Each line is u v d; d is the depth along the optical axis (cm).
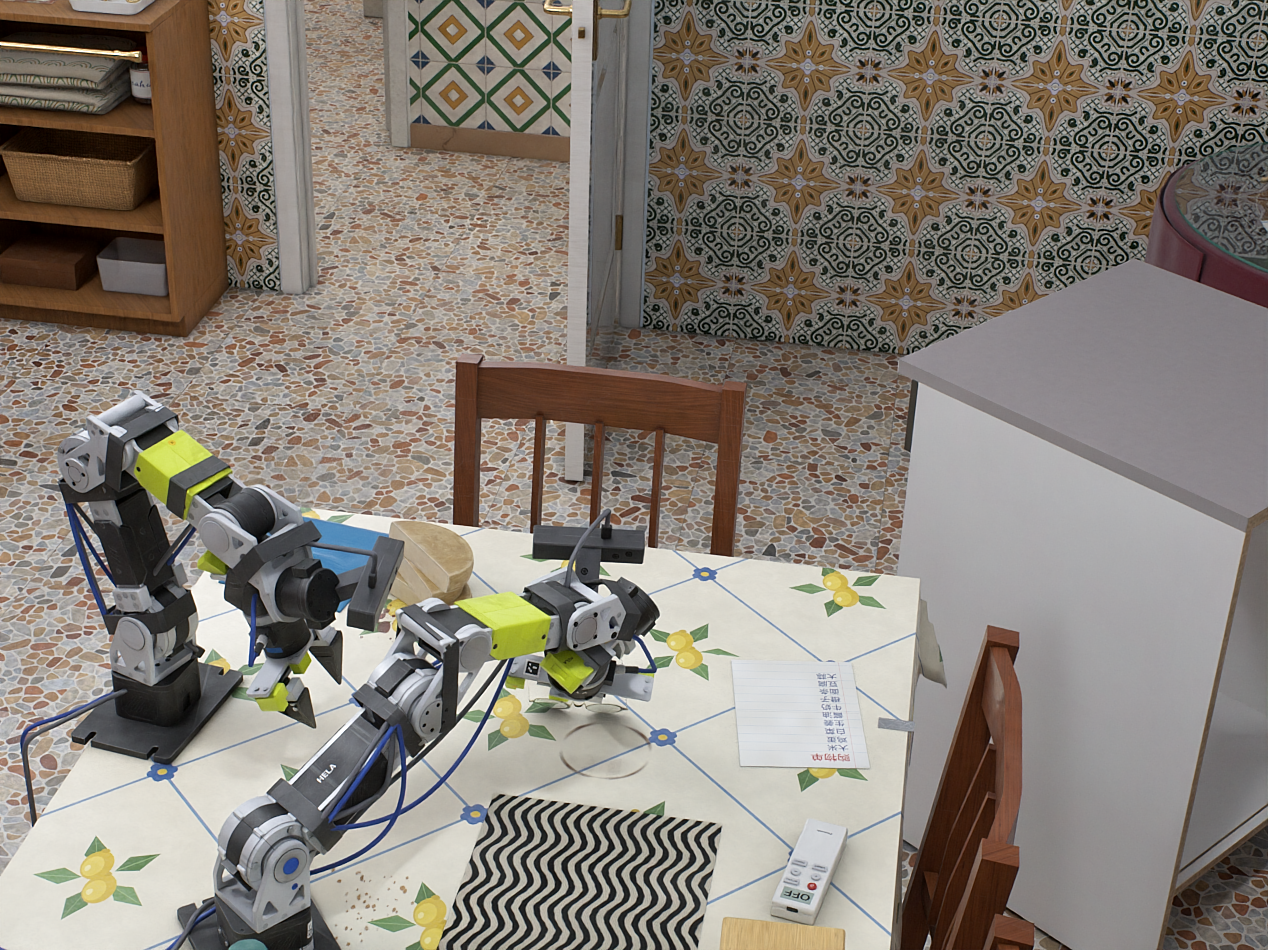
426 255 538.2
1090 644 287.1
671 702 237.8
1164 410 285.5
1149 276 327.0
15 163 478.2
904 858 329.0
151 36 449.1
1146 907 295.2
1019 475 287.0
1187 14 442.3
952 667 309.9
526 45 587.9
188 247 484.9
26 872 208.4
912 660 246.9
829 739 232.1
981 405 288.2
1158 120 454.8
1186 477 268.6
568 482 433.8
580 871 210.8
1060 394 289.0
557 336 497.0
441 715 197.4
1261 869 329.2
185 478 210.4
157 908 204.2
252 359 481.0
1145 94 452.5
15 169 479.3
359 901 206.0
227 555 209.2
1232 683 344.2
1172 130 455.4
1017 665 299.3
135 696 228.3
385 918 203.9
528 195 578.0
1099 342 304.6
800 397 472.0
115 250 515.7
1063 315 312.7
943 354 299.3
